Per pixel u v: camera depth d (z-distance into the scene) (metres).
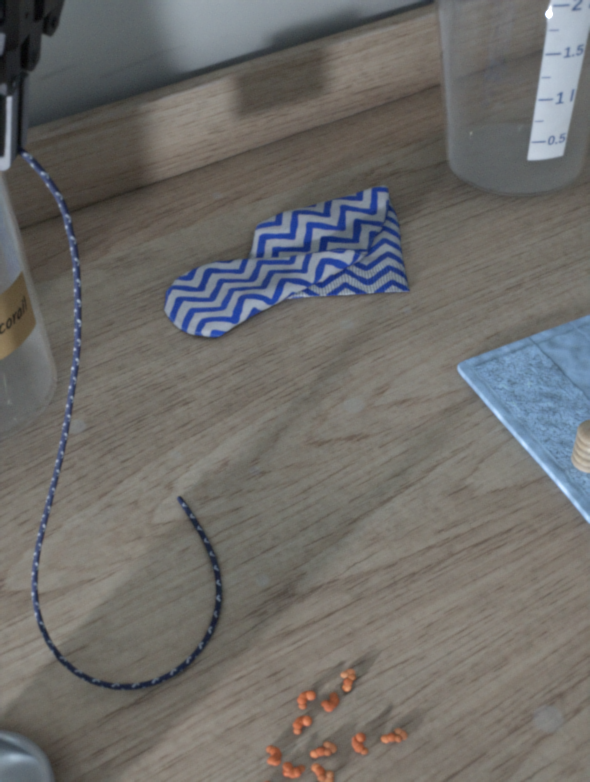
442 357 0.678
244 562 0.564
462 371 0.662
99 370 0.677
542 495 0.593
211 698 0.507
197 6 0.793
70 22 0.746
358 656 0.521
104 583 0.557
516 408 0.637
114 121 0.778
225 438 0.631
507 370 0.662
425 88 0.928
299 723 0.493
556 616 0.535
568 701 0.501
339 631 0.532
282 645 0.527
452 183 0.823
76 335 0.464
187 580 0.557
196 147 0.833
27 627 0.538
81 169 0.788
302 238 0.763
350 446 0.624
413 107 0.910
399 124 0.890
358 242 0.761
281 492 0.599
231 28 0.820
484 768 0.478
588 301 0.715
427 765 0.480
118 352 0.689
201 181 0.834
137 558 0.568
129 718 0.500
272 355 0.683
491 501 0.591
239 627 0.535
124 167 0.807
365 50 0.866
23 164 0.759
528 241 0.766
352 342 0.691
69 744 0.491
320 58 0.846
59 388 0.666
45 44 0.746
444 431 0.631
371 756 0.483
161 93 0.795
